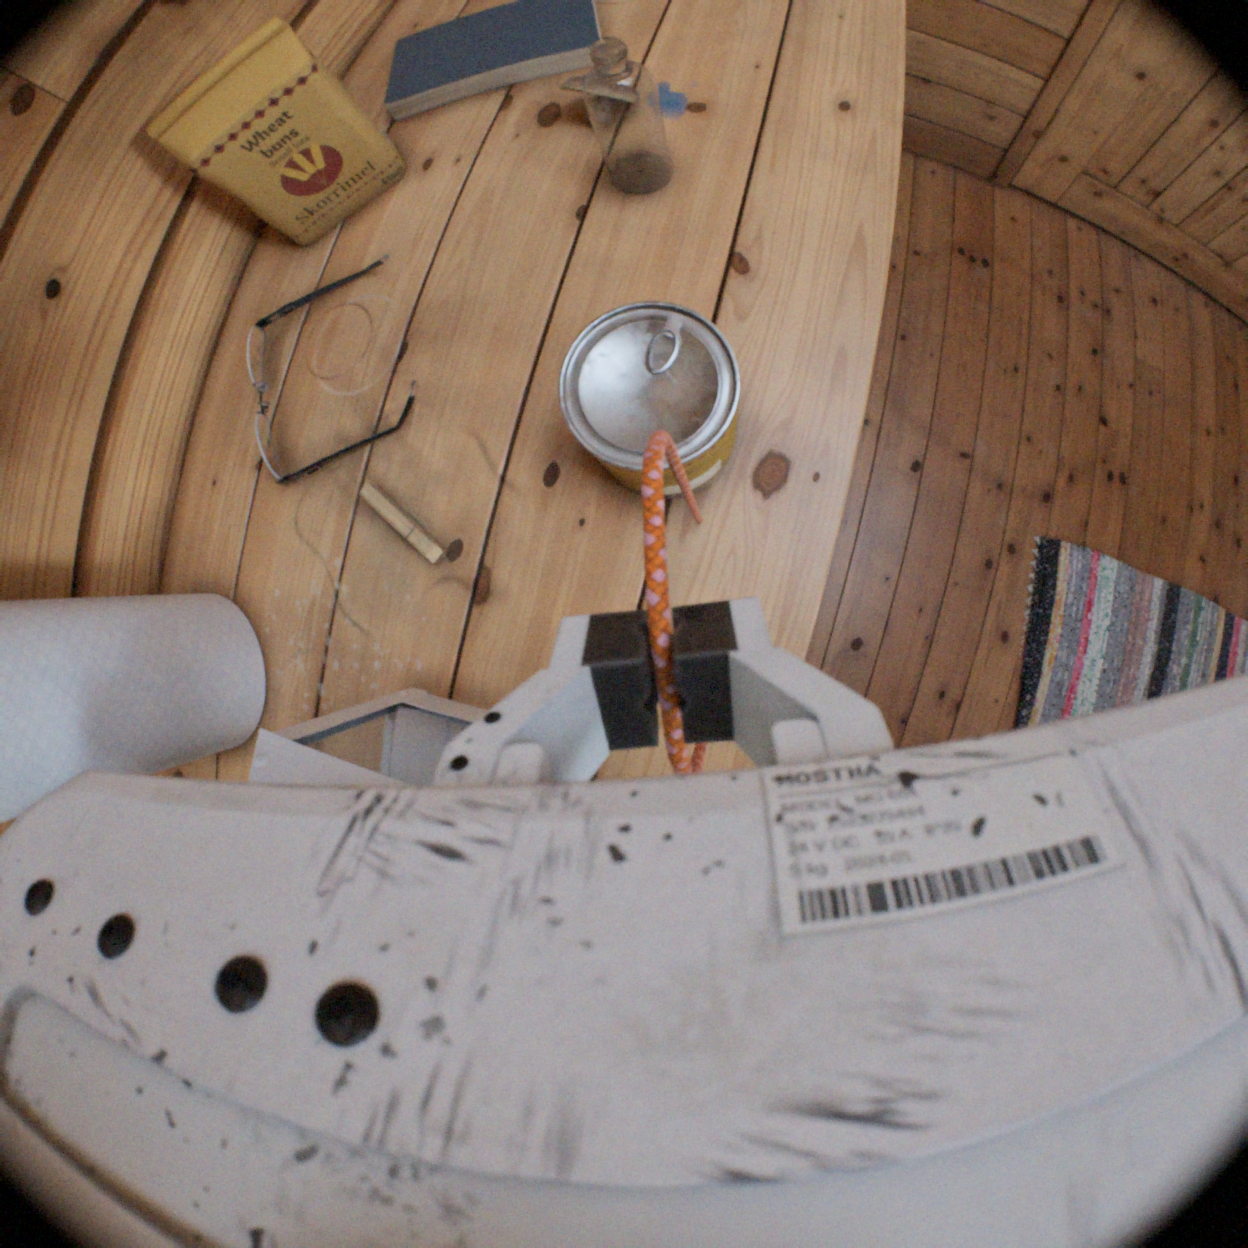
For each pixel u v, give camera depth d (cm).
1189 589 84.8
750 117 31.0
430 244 35.6
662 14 31.4
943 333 93.6
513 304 34.7
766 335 32.1
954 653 96.7
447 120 35.0
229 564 39.9
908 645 98.3
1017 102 61.5
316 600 38.4
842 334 31.2
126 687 26.7
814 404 31.8
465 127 34.7
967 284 91.4
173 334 35.0
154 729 28.9
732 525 33.1
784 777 5.3
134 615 29.5
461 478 35.9
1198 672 84.4
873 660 99.7
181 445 40.1
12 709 18.7
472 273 35.2
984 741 5.0
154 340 33.4
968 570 95.5
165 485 39.7
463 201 35.0
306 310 37.8
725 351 24.8
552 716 8.3
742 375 32.5
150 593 40.9
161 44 18.8
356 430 37.2
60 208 20.1
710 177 31.9
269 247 38.4
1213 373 78.9
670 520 33.7
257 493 39.1
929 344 94.1
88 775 6.8
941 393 94.4
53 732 21.2
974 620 95.7
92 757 24.2
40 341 23.5
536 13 31.0
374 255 36.5
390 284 36.3
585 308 33.9
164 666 30.0
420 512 36.5
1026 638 93.5
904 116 80.2
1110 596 89.0
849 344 31.2
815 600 32.4
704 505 33.3
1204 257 66.3
